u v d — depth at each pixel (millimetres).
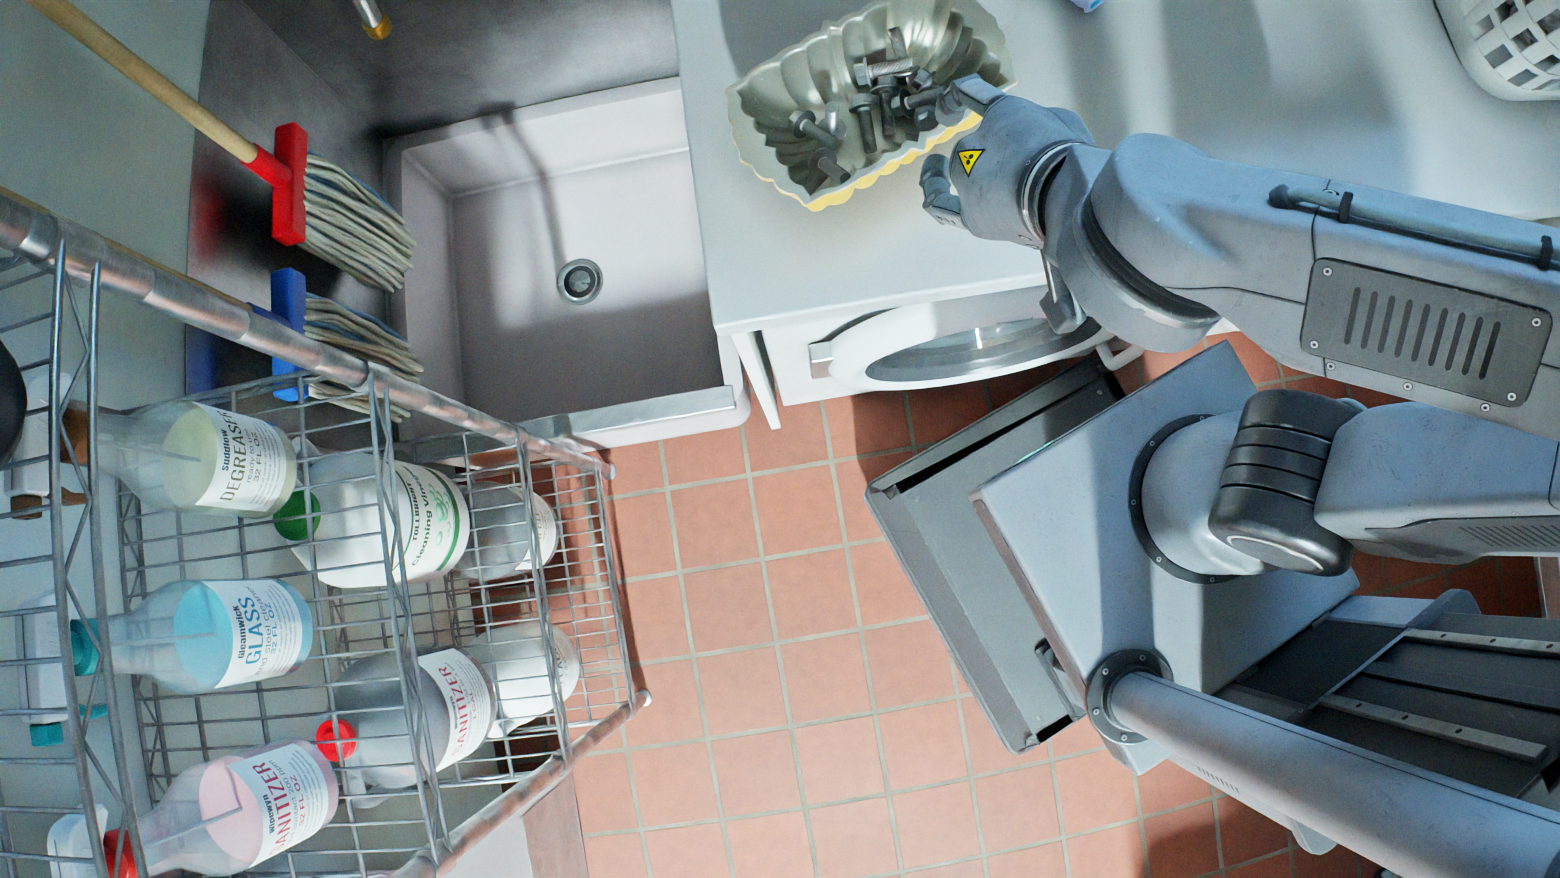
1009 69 696
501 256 1655
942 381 1390
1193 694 613
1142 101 775
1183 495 710
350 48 1183
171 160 850
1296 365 336
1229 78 780
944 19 734
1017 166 455
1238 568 687
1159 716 627
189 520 821
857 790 1539
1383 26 796
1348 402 603
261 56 1055
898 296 743
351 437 1228
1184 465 722
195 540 826
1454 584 1596
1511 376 276
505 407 1606
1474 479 404
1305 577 779
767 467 1635
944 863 1516
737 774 1543
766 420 1649
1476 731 444
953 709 1564
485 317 1635
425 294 1507
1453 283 275
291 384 732
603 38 1327
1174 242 327
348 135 1325
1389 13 799
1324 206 304
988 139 474
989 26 703
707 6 789
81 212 693
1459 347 284
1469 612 629
